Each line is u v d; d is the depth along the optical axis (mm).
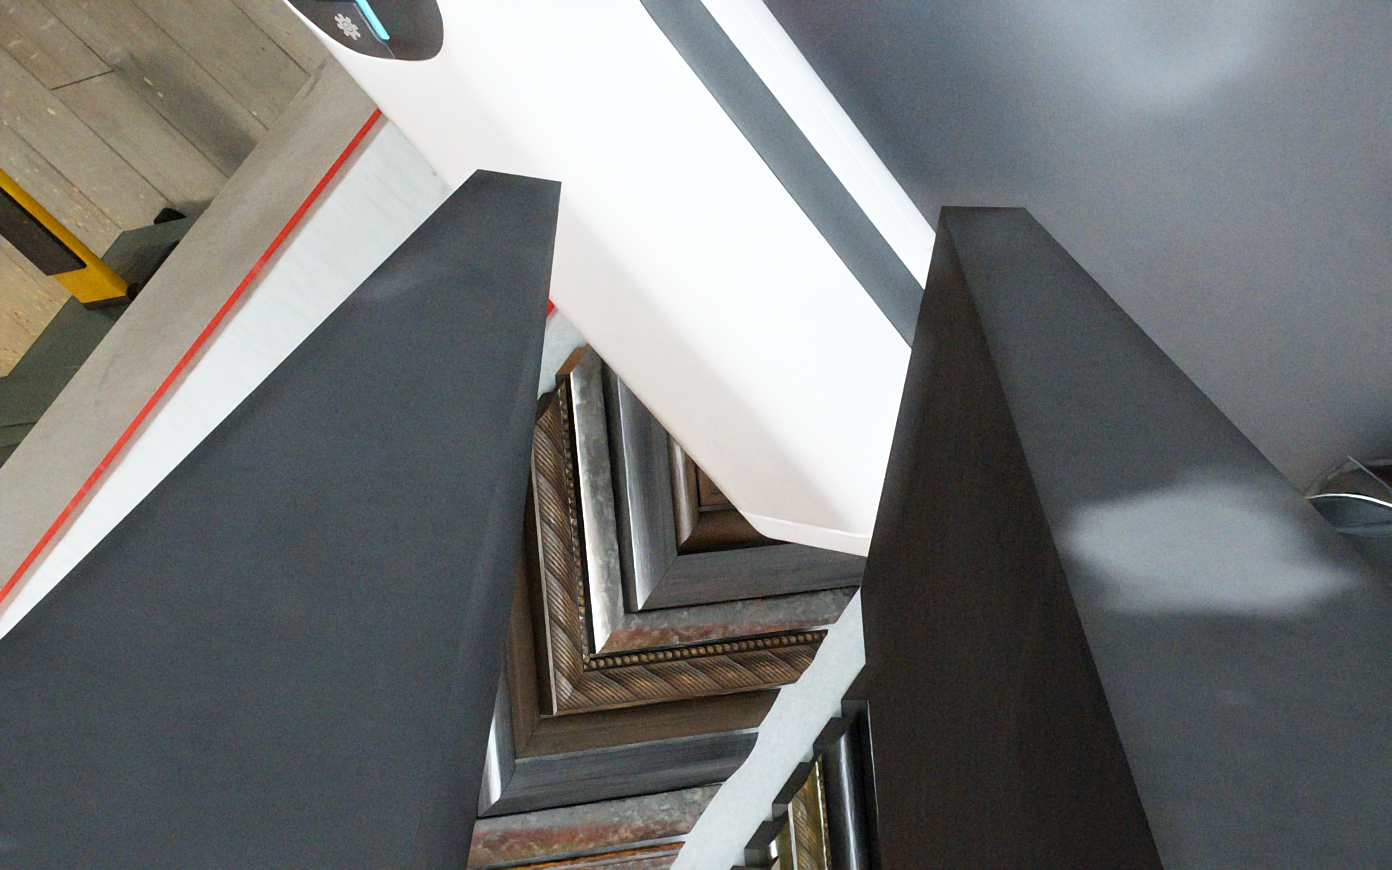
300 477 64
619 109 558
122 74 3297
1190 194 593
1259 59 552
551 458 2255
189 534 62
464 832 73
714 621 2306
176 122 3314
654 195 564
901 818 76
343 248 2216
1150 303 627
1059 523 65
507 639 2248
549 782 2247
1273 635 63
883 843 77
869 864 2344
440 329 68
